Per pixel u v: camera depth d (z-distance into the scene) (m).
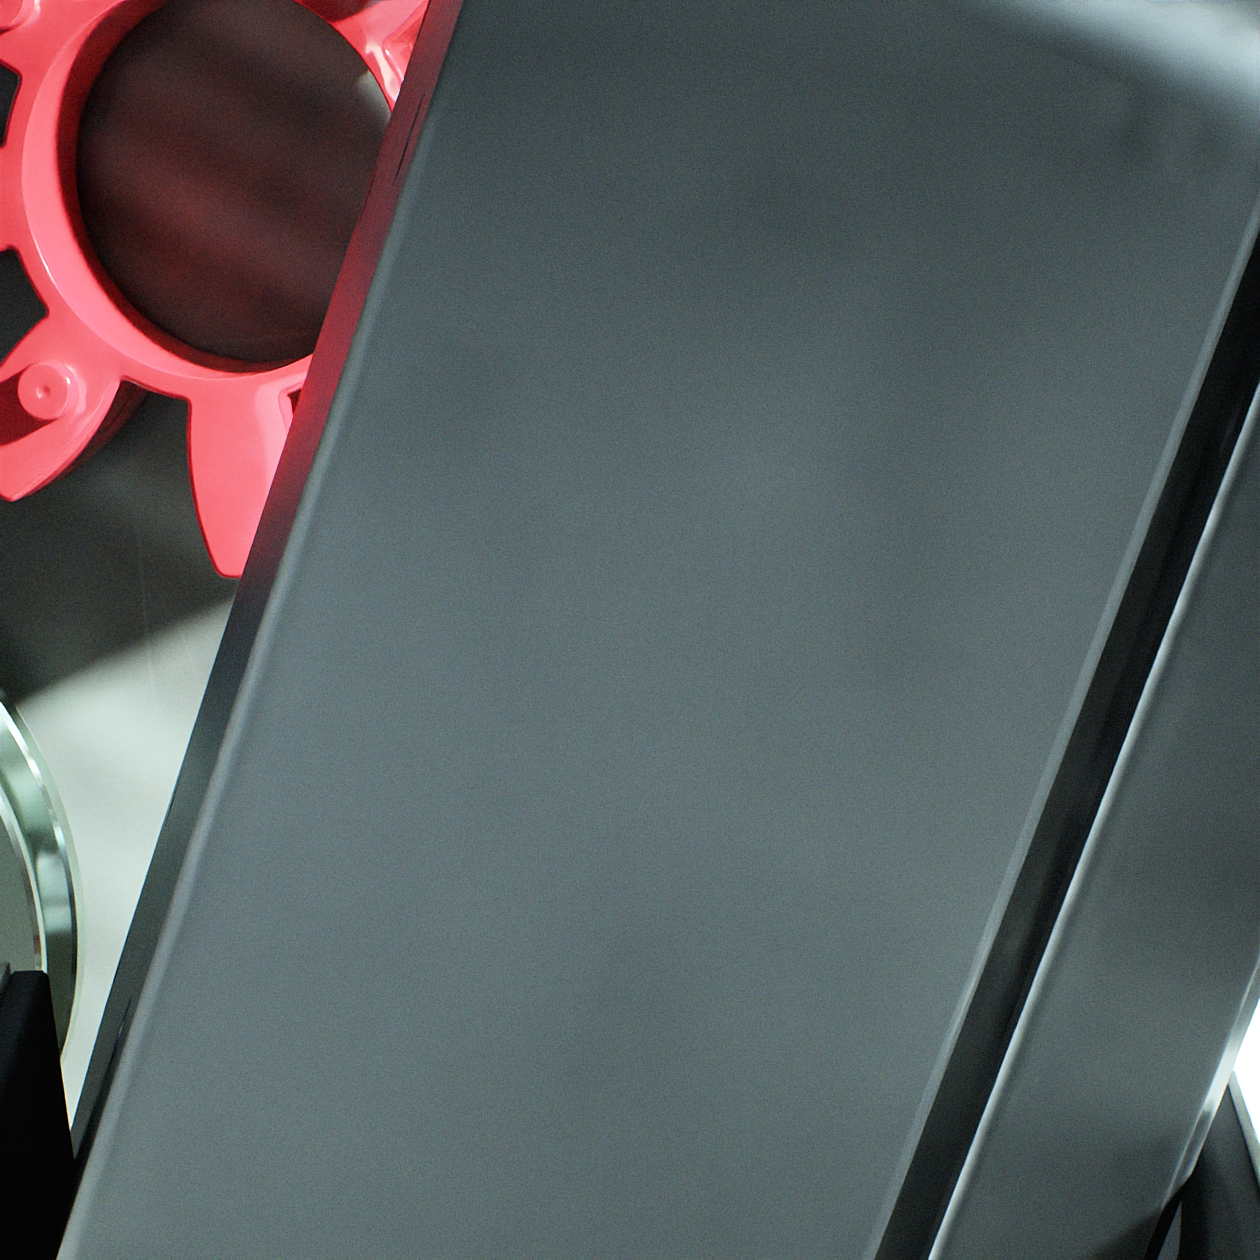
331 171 0.330
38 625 0.351
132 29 0.325
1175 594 0.134
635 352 0.128
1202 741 0.135
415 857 0.132
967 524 0.131
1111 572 0.132
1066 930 0.136
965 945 0.136
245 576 0.220
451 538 0.129
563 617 0.130
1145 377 0.130
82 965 0.349
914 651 0.132
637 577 0.130
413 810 0.131
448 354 0.127
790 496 0.130
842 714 0.133
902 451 0.130
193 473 0.322
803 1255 0.138
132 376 0.319
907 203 0.128
